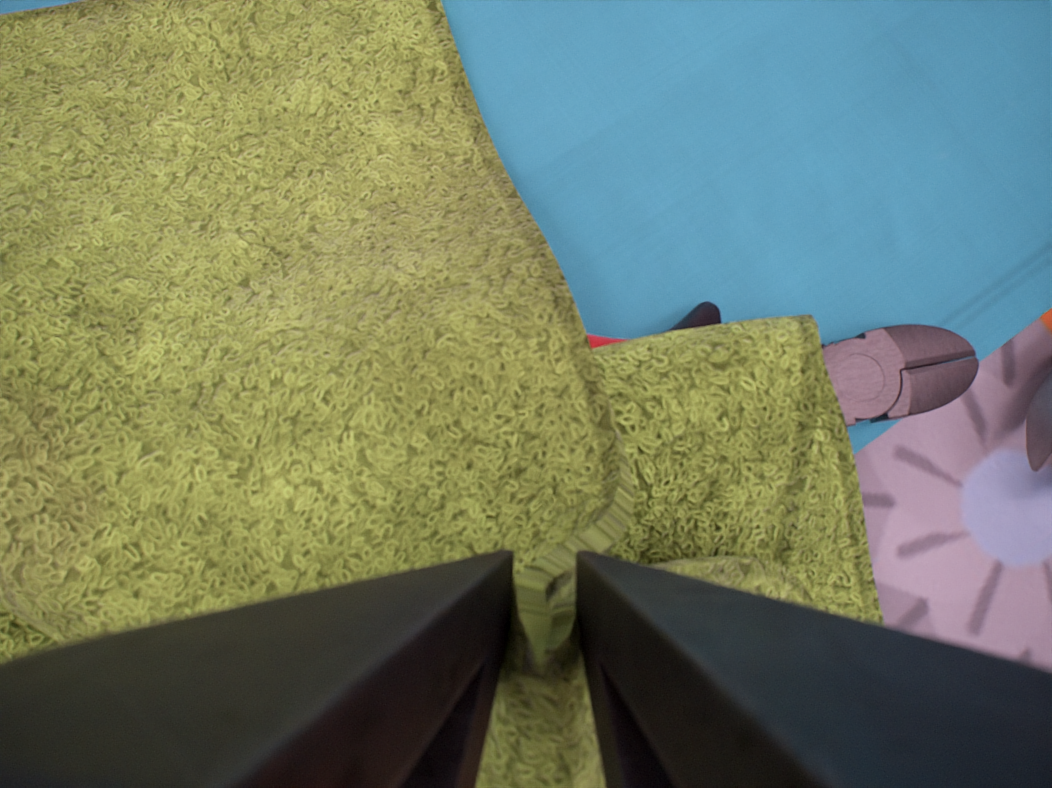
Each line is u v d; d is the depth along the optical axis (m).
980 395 0.165
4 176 0.150
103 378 0.131
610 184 0.172
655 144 0.174
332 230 0.159
